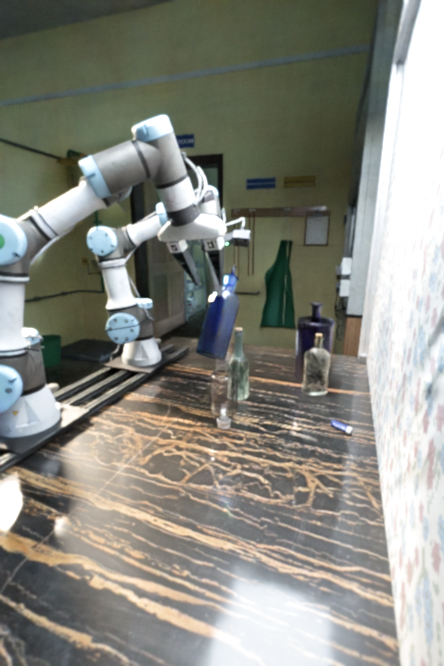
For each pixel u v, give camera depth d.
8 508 0.527
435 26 0.514
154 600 0.393
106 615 0.377
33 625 0.366
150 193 4.055
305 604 0.389
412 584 0.324
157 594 0.400
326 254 3.270
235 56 3.069
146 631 0.361
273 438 0.721
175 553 0.452
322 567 0.434
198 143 3.363
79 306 4.277
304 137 3.069
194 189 6.007
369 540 0.474
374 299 1.145
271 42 2.957
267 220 3.354
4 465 0.613
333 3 2.758
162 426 0.766
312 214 3.165
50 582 0.413
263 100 3.092
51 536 0.478
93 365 3.522
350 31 2.771
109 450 0.676
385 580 0.418
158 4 3.150
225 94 3.175
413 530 0.341
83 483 0.583
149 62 3.306
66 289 4.039
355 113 2.905
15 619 0.372
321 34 2.835
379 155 1.593
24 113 3.858
